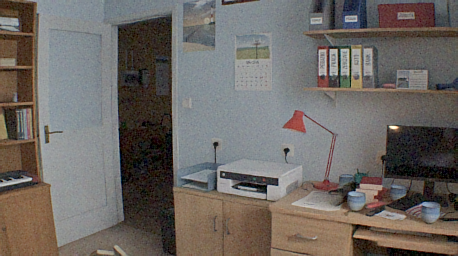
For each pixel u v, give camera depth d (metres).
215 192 2.281
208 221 2.268
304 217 1.732
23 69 2.411
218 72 2.653
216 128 2.708
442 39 1.866
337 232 1.651
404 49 1.988
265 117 2.497
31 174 2.438
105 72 3.195
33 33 2.374
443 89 1.838
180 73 2.830
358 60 1.909
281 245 1.809
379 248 2.088
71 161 2.922
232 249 2.197
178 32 2.805
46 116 2.666
